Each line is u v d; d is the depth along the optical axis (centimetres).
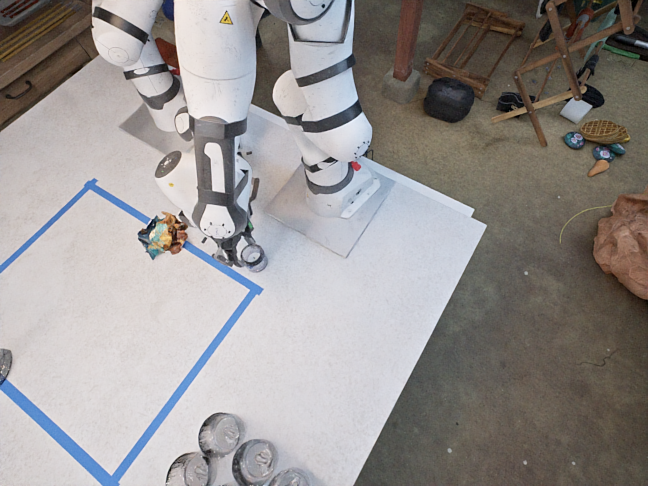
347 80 66.4
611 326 174.7
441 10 281.1
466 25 272.1
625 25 153.4
